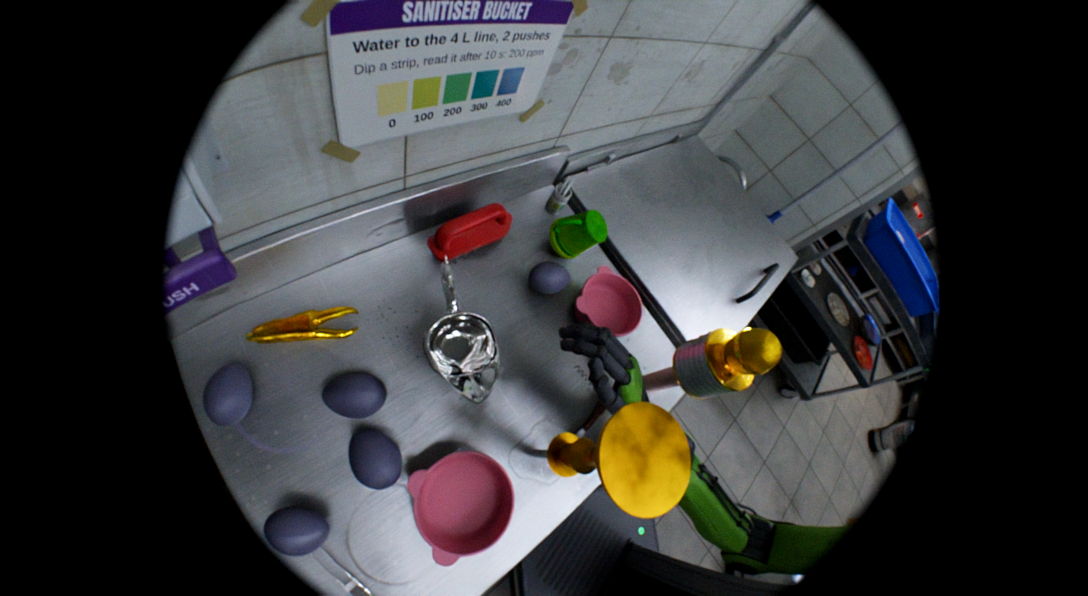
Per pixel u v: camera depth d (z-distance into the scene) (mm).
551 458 383
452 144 468
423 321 510
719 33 611
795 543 444
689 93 794
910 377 2474
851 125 1073
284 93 262
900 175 1005
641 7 433
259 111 258
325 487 376
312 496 366
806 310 1965
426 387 473
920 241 2538
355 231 465
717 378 423
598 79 535
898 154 980
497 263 600
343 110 314
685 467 267
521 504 451
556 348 573
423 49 311
